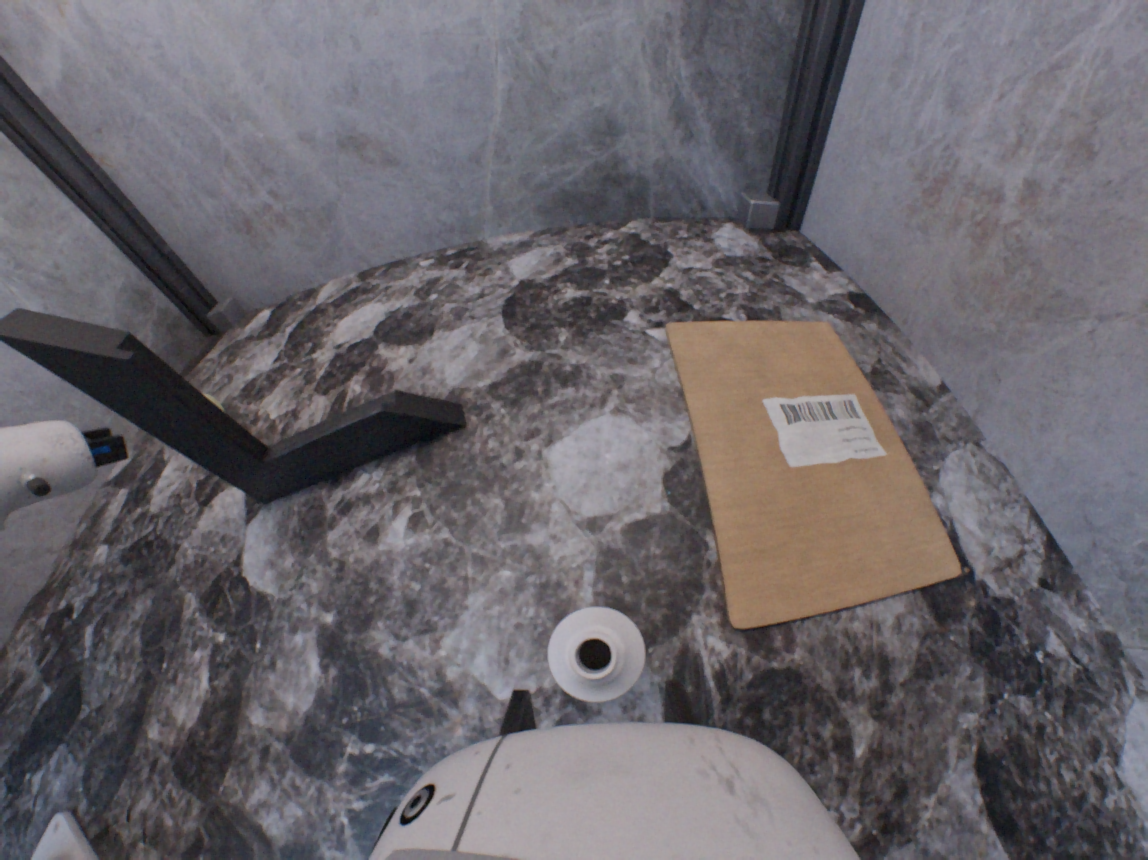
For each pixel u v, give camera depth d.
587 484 0.187
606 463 0.193
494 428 0.215
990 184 0.127
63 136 0.162
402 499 0.192
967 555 0.126
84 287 0.218
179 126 0.202
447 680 0.133
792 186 0.302
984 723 0.083
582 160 0.319
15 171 0.143
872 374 0.208
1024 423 0.135
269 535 0.184
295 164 0.269
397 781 0.104
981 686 0.091
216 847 0.079
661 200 0.360
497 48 0.219
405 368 0.261
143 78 0.160
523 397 0.227
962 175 0.142
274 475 0.182
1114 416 0.088
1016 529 0.126
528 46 0.220
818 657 0.119
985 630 0.104
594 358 0.242
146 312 0.293
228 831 0.084
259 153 0.248
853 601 0.126
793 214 0.334
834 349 0.221
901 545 0.135
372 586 0.162
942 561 0.125
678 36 0.213
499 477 0.195
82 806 0.078
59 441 0.113
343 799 0.098
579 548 0.167
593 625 0.097
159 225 0.271
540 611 0.150
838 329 0.239
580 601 0.151
